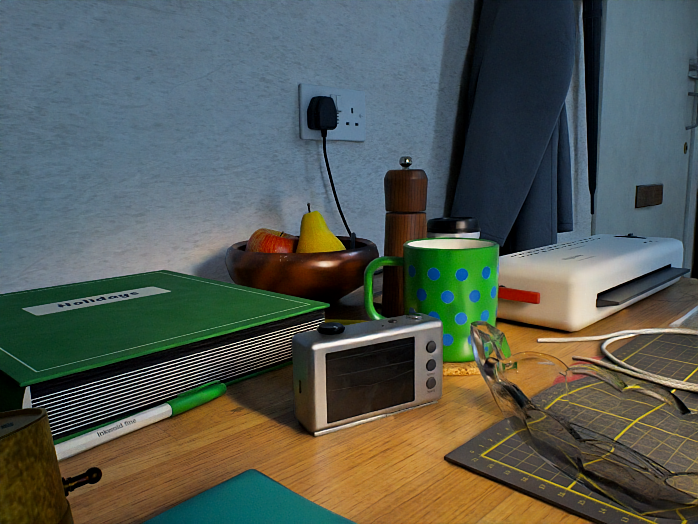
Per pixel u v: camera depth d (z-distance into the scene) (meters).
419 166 1.113
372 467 0.314
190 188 0.767
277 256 0.637
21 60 0.610
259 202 0.850
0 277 0.616
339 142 0.954
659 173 2.149
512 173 1.110
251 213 0.841
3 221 0.613
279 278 0.638
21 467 0.198
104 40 0.668
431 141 1.132
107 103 0.678
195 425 0.371
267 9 0.826
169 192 0.746
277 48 0.845
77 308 0.514
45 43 0.624
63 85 0.642
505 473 0.301
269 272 0.638
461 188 1.136
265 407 0.398
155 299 0.546
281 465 0.318
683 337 0.534
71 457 0.332
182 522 0.235
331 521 0.234
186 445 0.344
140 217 0.721
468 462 0.313
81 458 0.330
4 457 0.192
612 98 1.759
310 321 0.504
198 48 0.755
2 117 0.602
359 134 0.973
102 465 0.322
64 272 0.662
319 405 0.347
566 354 0.500
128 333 0.429
